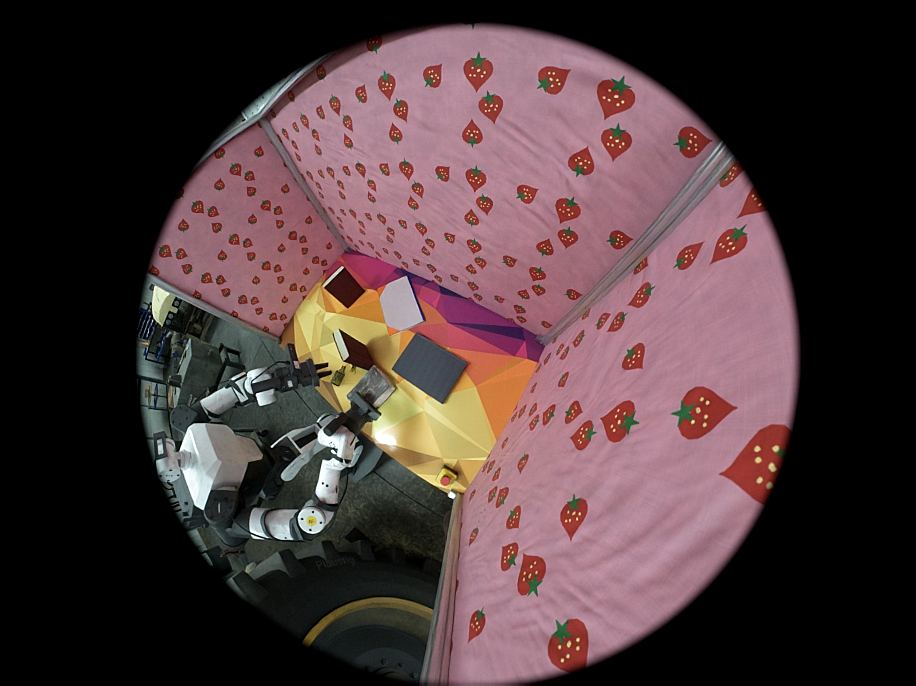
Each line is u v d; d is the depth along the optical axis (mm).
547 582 104
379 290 916
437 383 762
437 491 1259
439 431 737
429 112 193
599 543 98
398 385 791
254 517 187
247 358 1577
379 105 180
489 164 279
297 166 406
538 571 126
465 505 540
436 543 1113
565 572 100
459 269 717
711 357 84
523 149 220
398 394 780
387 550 969
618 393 209
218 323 1793
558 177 241
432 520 1181
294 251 712
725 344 71
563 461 246
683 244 142
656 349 166
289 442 615
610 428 190
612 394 221
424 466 695
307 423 1386
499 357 823
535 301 643
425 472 687
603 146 145
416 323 857
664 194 144
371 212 601
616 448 161
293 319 902
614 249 302
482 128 206
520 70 83
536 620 69
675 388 118
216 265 341
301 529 248
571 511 161
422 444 721
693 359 105
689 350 113
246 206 339
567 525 150
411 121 219
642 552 59
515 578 140
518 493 305
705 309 100
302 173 449
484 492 472
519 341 843
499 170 284
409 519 1178
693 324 114
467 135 229
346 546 816
